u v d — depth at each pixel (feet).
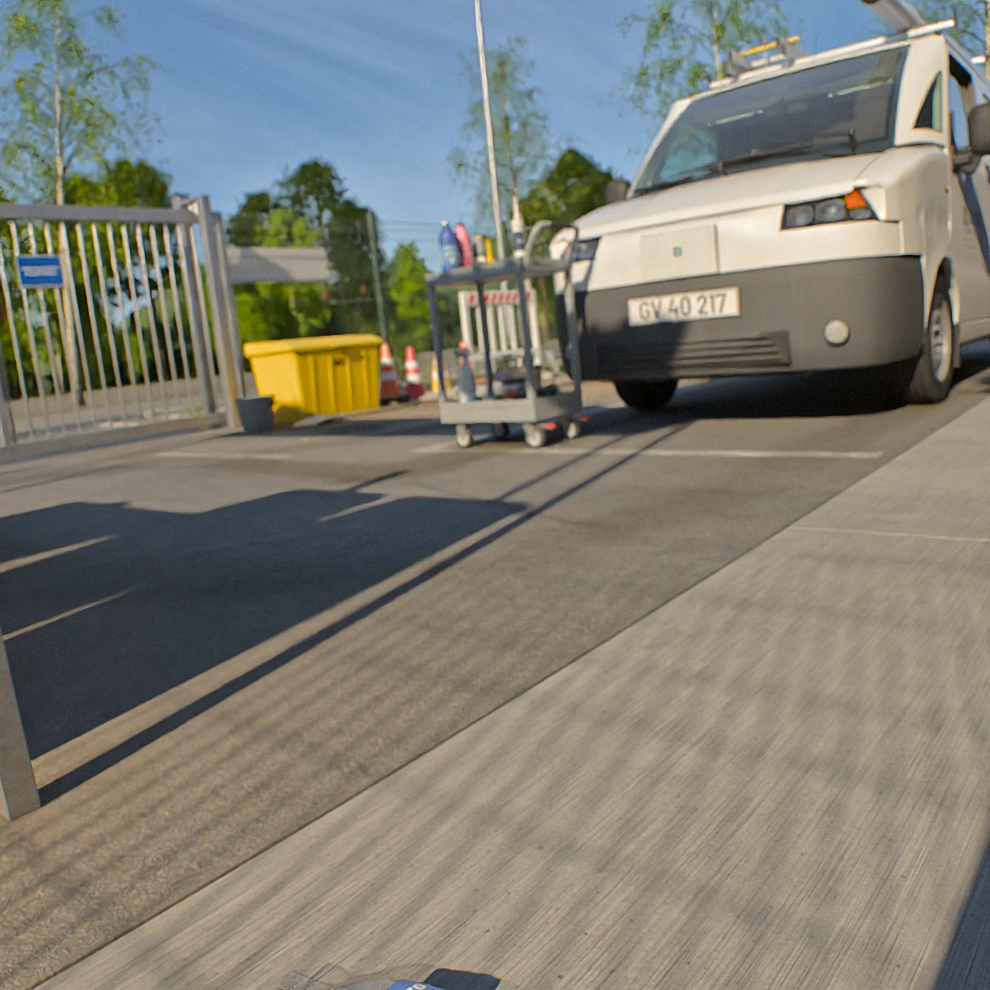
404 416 20.321
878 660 3.803
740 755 3.110
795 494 7.447
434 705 3.831
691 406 15.947
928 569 5.005
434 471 10.967
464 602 5.316
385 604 5.438
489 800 2.983
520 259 11.494
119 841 2.918
